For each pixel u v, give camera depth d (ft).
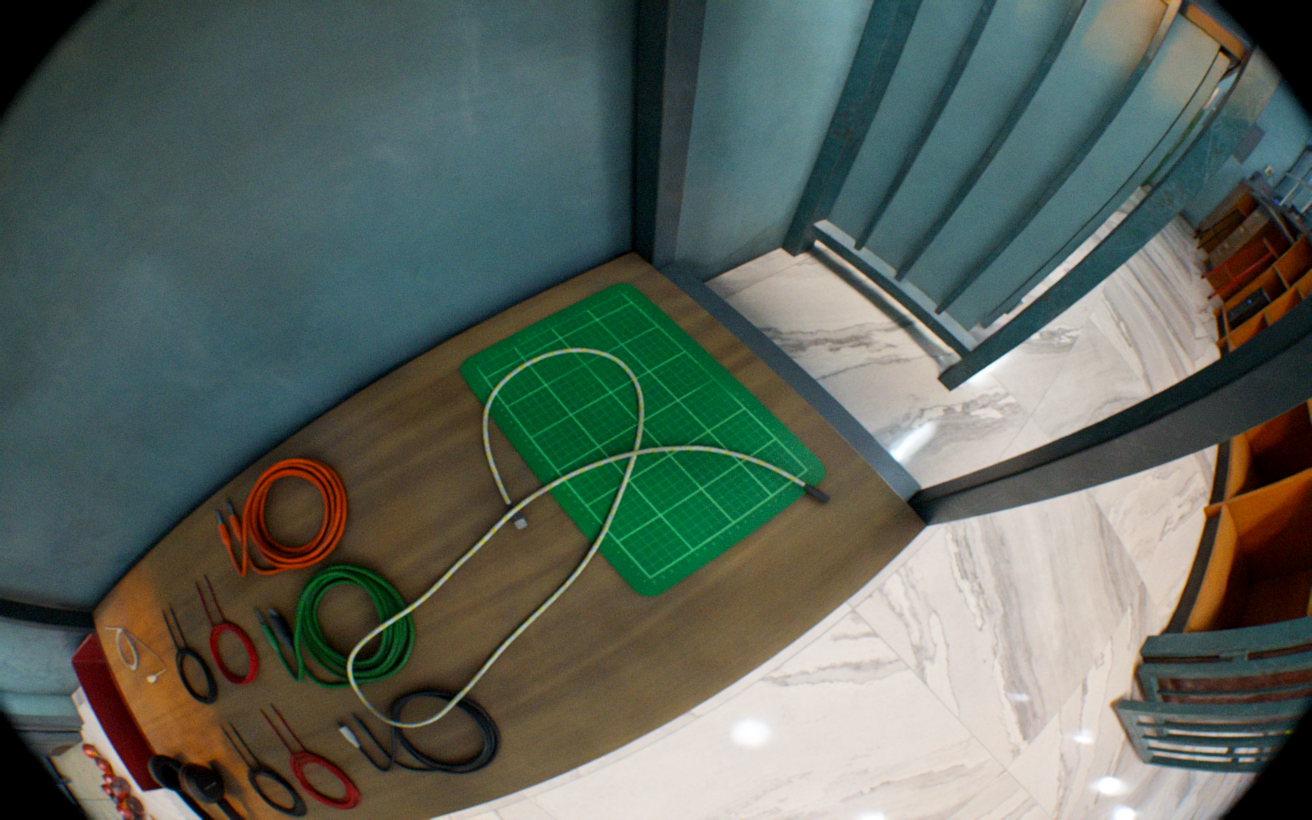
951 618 1.829
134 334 0.664
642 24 0.819
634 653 1.196
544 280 1.791
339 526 1.291
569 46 0.847
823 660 1.758
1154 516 2.040
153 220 0.509
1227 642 0.754
